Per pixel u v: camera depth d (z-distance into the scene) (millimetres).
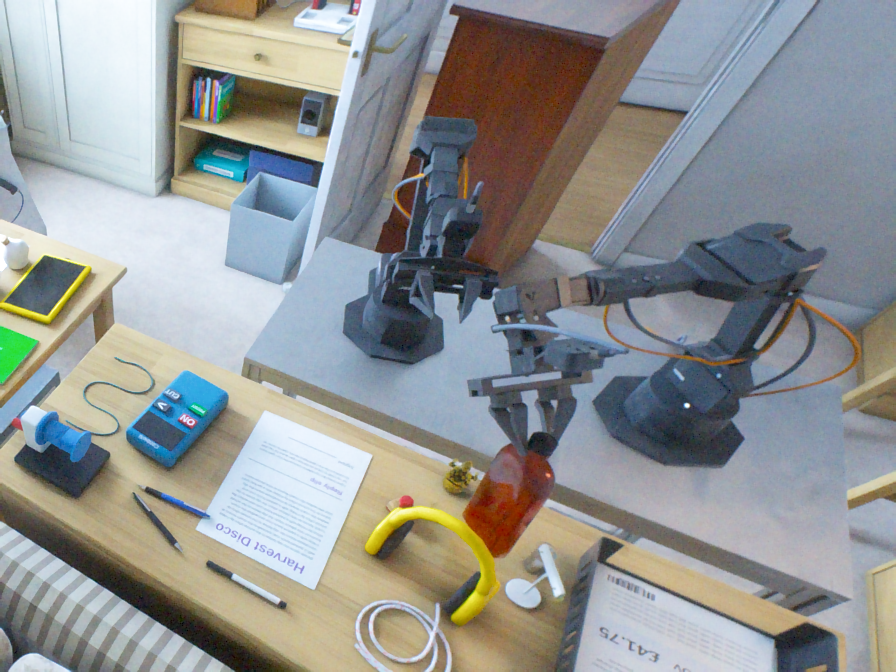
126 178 3108
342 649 930
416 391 1246
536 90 1877
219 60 2508
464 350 1304
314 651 931
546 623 930
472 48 1944
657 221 2348
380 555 998
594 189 2854
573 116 1884
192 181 2994
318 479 1115
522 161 2011
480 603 881
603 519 1094
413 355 1295
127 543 1068
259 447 1168
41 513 1146
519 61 1870
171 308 2573
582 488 1084
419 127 1215
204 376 1290
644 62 3130
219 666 957
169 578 1022
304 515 1072
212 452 1171
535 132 1939
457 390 1240
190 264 2740
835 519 1019
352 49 1734
